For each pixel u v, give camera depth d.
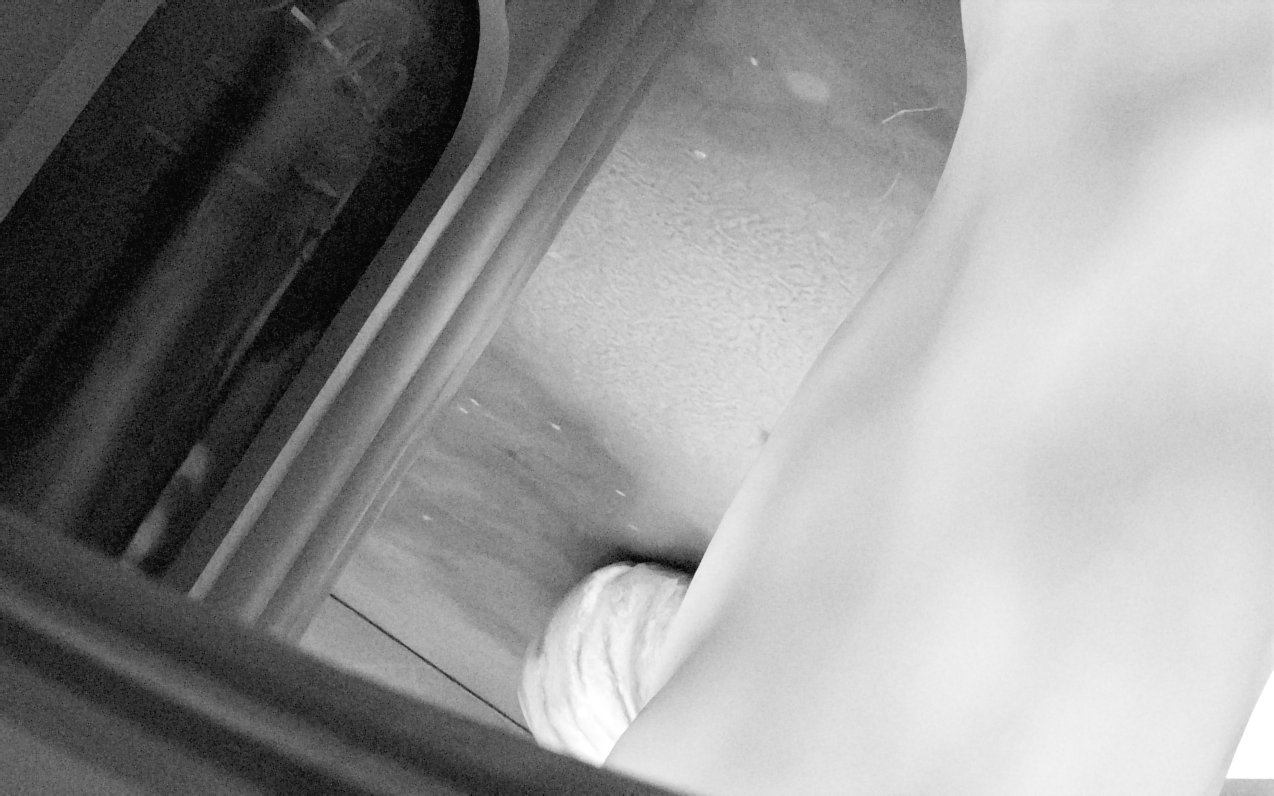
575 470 0.437
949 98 0.241
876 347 0.178
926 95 0.243
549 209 0.228
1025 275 0.168
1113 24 0.178
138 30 0.187
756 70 0.259
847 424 0.173
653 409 0.381
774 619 0.164
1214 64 0.173
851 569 0.164
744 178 0.285
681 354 0.351
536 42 0.213
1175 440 0.165
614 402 0.389
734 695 0.160
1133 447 0.164
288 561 0.208
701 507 0.415
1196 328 0.168
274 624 0.211
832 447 0.172
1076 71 0.177
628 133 0.292
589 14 0.220
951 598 0.159
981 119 0.186
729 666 0.162
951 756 0.156
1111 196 0.169
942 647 0.157
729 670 0.162
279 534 0.204
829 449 0.172
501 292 0.226
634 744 0.163
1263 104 0.171
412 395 0.218
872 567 0.162
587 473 0.435
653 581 0.451
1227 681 0.164
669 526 0.436
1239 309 0.169
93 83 0.185
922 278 0.179
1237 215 0.169
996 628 0.158
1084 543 0.161
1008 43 0.187
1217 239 0.169
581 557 0.493
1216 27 0.175
